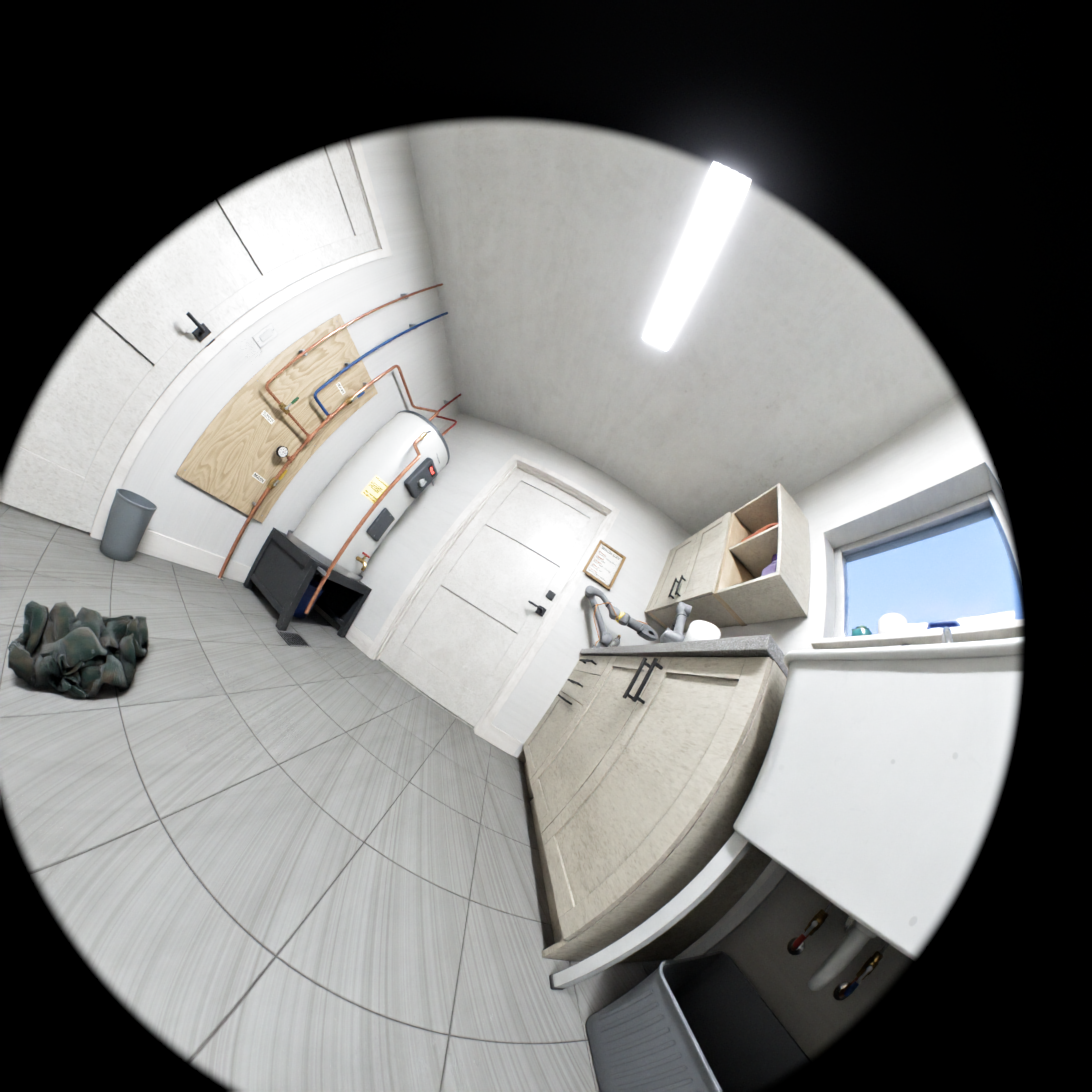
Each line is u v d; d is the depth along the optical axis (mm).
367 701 962
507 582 1575
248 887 118
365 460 955
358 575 1355
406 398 1099
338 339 442
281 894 148
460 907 316
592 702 943
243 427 434
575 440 1400
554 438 1486
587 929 238
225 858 125
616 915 239
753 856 231
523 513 1606
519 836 673
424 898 302
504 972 184
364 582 1521
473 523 1597
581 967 172
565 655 1463
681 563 1247
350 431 979
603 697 877
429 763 836
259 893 123
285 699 574
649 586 1480
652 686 604
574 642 1467
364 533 1132
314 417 713
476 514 1593
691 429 782
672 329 331
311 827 305
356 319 387
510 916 333
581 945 233
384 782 587
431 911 278
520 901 389
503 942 256
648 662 694
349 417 896
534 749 1219
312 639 1081
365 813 438
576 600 1483
